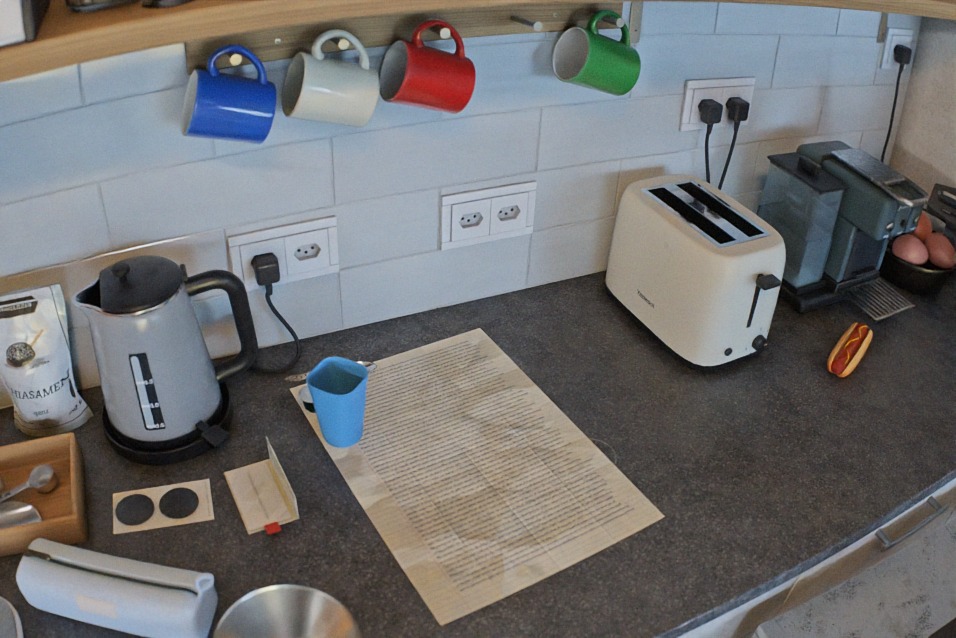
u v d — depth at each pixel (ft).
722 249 3.375
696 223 3.683
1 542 2.543
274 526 2.832
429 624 2.538
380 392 3.491
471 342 3.802
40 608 2.375
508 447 3.241
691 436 3.313
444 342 3.795
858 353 3.653
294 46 2.927
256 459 3.130
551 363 3.695
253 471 3.064
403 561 2.752
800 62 4.091
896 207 3.628
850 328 3.832
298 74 3.003
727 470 3.147
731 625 2.920
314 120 2.955
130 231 3.104
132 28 2.029
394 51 3.098
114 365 2.854
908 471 3.113
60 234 2.965
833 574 3.181
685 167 4.178
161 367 2.887
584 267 4.283
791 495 3.025
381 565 2.736
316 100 2.844
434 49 3.034
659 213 3.618
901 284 4.299
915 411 3.441
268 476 3.047
